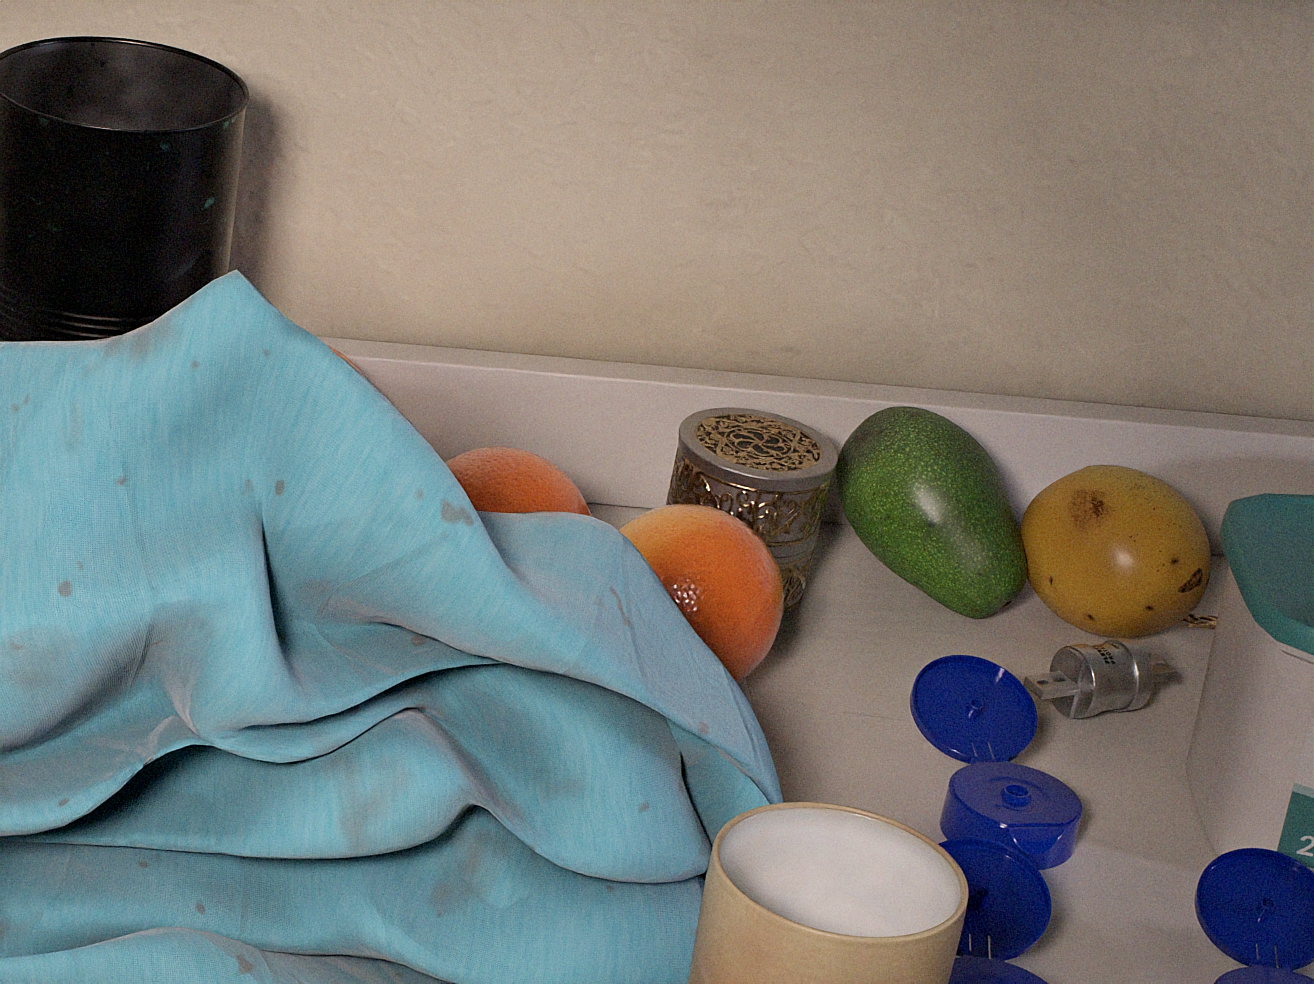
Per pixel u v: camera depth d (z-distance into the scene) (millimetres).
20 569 1132
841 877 1169
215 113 1423
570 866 1200
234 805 1199
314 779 1179
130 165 1350
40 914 1170
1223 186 1526
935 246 1537
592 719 1192
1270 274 1546
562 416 1551
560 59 1493
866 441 1513
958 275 1544
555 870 1220
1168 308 1553
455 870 1219
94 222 1361
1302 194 1529
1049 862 1339
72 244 1367
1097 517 1478
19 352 1164
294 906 1211
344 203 1523
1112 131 1513
